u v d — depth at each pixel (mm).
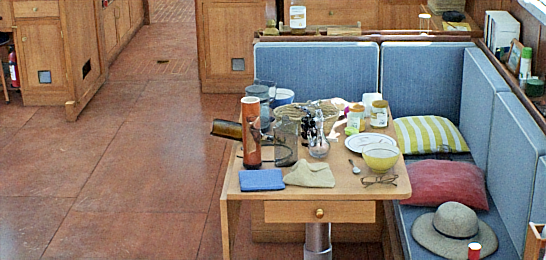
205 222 3772
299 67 3646
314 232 2980
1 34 5468
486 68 3219
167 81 5892
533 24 3127
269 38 3689
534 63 3122
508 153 2729
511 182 2685
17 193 4098
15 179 4267
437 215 2708
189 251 3508
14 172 4358
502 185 2813
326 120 2904
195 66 6246
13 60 5350
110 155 4570
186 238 3621
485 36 3524
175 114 5207
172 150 4624
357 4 5205
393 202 3140
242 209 3890
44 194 4084
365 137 2879
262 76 3675
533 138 2486
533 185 2433
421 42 3623
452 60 3595
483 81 3145
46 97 5413
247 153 2635
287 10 5247
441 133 3404
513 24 3300
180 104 5393
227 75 5545
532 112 2699
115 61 6442
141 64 6339
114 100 5505
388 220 3104
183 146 4679
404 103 3689
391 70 3630
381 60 3629
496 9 3773
